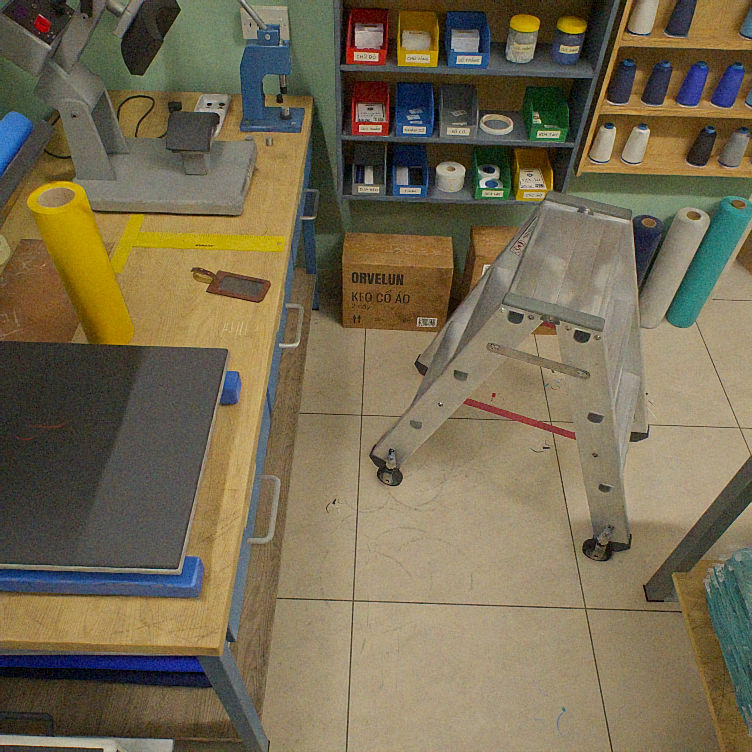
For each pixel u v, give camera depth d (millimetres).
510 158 2016
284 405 1904
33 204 996
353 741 1499
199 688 1405
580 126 1756
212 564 946
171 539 856
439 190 1964
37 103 1714
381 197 1940
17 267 1354
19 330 1238
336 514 1871
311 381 2189
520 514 1884
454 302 2452
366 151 2005
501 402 2148
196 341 1230
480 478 1959
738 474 1319
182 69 1844
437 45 1620
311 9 1717
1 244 1363
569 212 1561
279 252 1403
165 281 1336
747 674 1352
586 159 1963
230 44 1789
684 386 2209
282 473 1755
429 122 1840
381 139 1800
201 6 1718
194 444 953
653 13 1638
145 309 1282
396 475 1880
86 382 1024
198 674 1380
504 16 1709
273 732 1507
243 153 1568
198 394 1013
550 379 2217
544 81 1835
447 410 1650
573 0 1676
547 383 2205
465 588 1738
